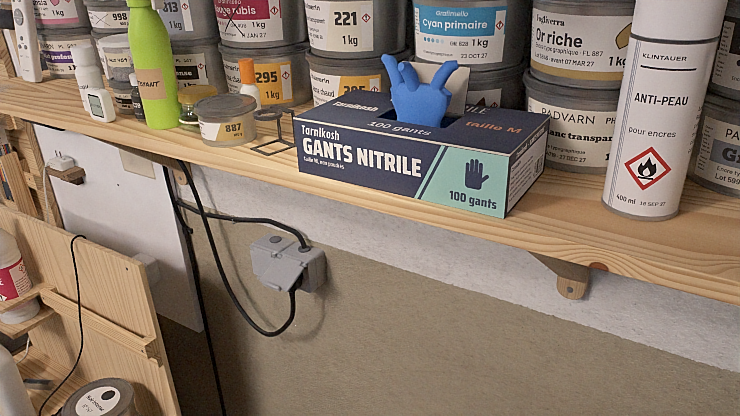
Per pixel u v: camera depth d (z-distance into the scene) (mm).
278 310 1247
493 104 645
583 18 524
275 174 633
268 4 762
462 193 520
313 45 733
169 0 835
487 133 527
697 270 426
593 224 493
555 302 853
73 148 1411
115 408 1185
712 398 778
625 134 479
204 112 675
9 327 1319
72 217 1564
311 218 1071
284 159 654
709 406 785
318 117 588
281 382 1358
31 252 1326
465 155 502
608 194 513
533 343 905
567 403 916
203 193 1225
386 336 1089
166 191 1263
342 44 700
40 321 1342
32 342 1578
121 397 1212
